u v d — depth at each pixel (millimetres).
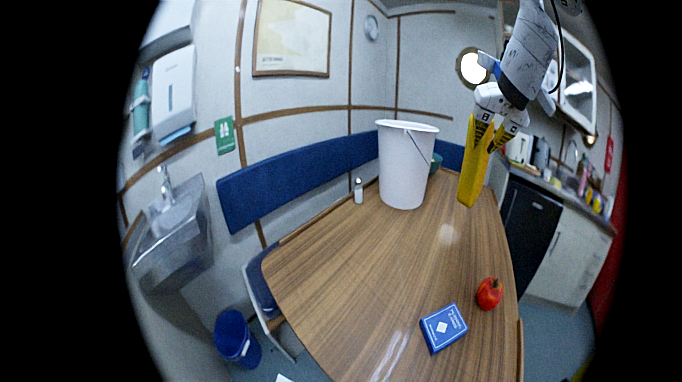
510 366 117
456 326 221
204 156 394
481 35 854
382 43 1366
